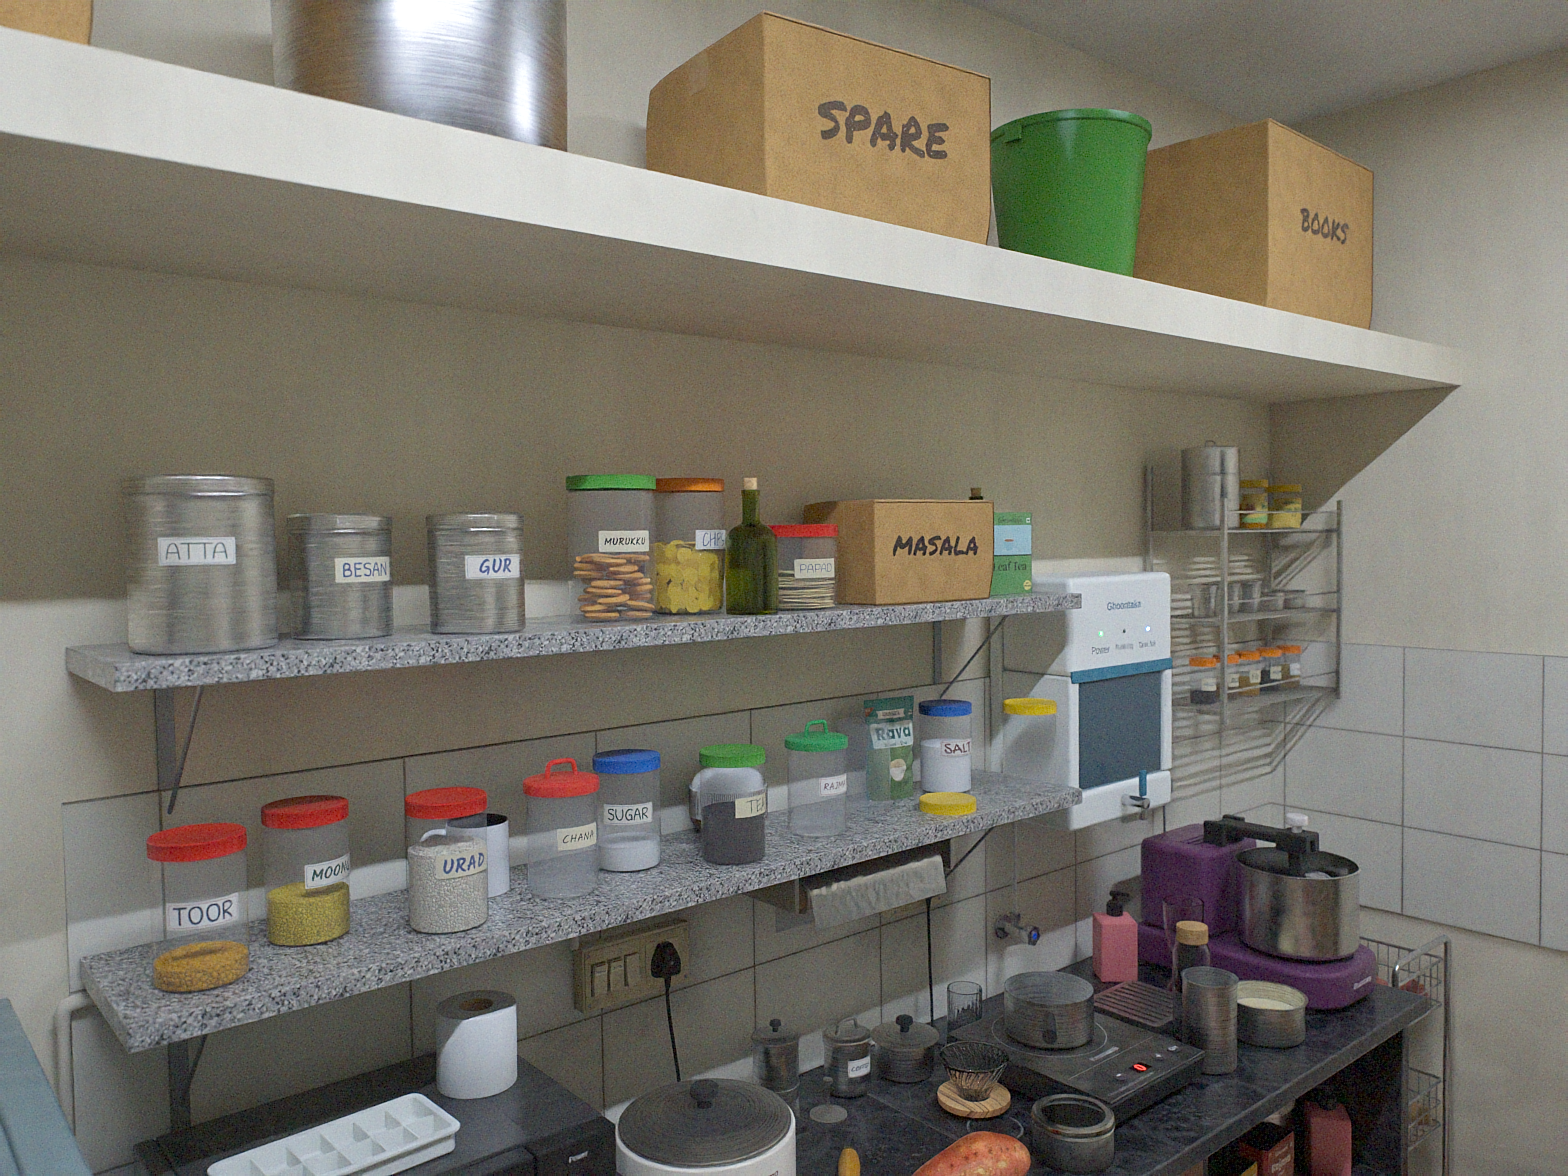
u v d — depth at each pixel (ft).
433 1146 4.349
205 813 4.755
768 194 4.955
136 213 3.788
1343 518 9.769
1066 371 7.935
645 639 5.082
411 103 3.950
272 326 4.908
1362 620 9.682
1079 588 7.390
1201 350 7.070
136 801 4.593
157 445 4.641
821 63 5.077
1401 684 9.433
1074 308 5.904
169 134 3.259
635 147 6.025
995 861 7.939
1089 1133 5.742
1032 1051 6.654
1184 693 9.394
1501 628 8.894
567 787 5.048
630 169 4.217
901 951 7.373
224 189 3.541
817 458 6.871
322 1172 4.238
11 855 4.360
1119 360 7.446
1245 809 10.049
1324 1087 8.031
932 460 7.499
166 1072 4.684
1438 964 9.330
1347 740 9.780
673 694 6.254
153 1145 4.487
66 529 4.449
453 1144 4.407
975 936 7.825
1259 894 7.808
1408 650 9.382
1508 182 8.744
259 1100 4.915
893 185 5.320
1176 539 9.327
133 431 4.586
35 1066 3.698
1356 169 8.166
